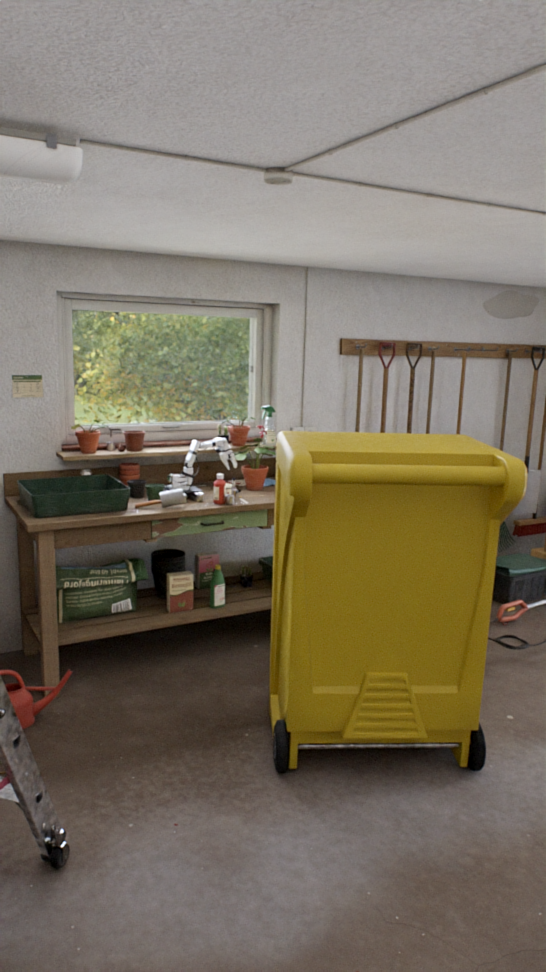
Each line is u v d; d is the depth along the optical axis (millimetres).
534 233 2809
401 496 2562
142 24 1045
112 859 2321
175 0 969
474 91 1280
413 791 2720
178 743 3001
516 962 1972
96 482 3706
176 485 3697
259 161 1814
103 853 2347
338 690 2710
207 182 2069
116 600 3653
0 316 3484
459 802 2661
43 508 3216
